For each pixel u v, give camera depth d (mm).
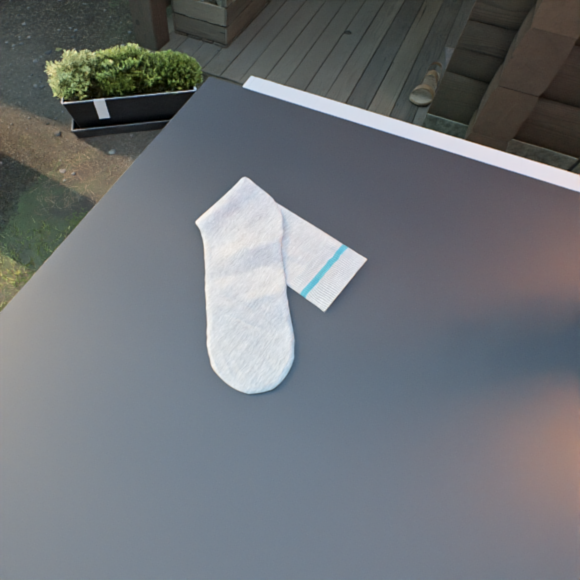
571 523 319
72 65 1534
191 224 469
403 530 315
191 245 453
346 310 414
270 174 512
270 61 2041
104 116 1682
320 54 2080
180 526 315
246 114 572
